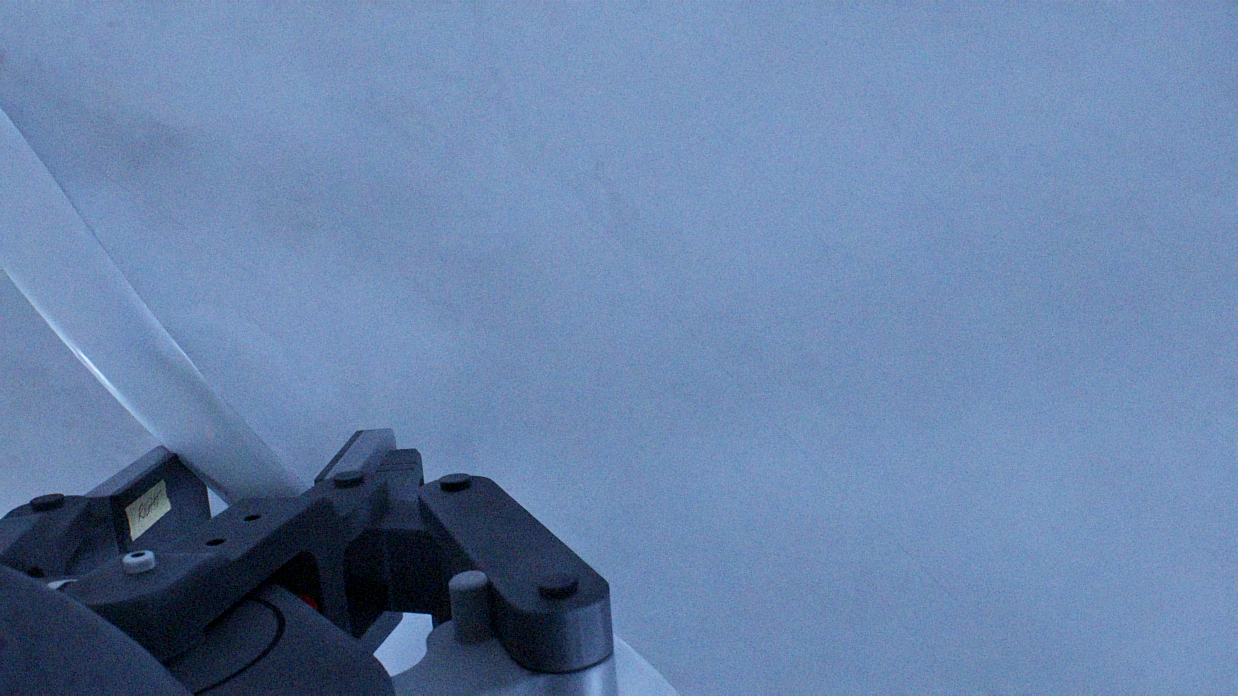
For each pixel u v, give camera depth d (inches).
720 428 8.85
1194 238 8.83
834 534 8.82
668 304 8.88
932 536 8.80
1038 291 8.84
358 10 8.97
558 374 8.88
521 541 5.55
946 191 8.87
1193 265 8.83
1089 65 8.88
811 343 8.86
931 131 8.88
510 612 4.79
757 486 8.83
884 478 8.82
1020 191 8.86
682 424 8.85
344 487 6.72
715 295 8.88
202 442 8.05
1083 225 8.85
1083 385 8.82
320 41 8.97
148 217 8.96
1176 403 8.80
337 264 8.93
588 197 8.91
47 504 6.70
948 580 8.79
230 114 8.97
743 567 8.82
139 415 8.08
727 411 8.85
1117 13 8.89
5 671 2.95
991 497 8.81
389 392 8.89
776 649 8.80
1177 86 8.87
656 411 8.86
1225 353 8.81
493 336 8.89
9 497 8.92
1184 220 8.84
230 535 5.38
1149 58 8.87
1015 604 8.78
